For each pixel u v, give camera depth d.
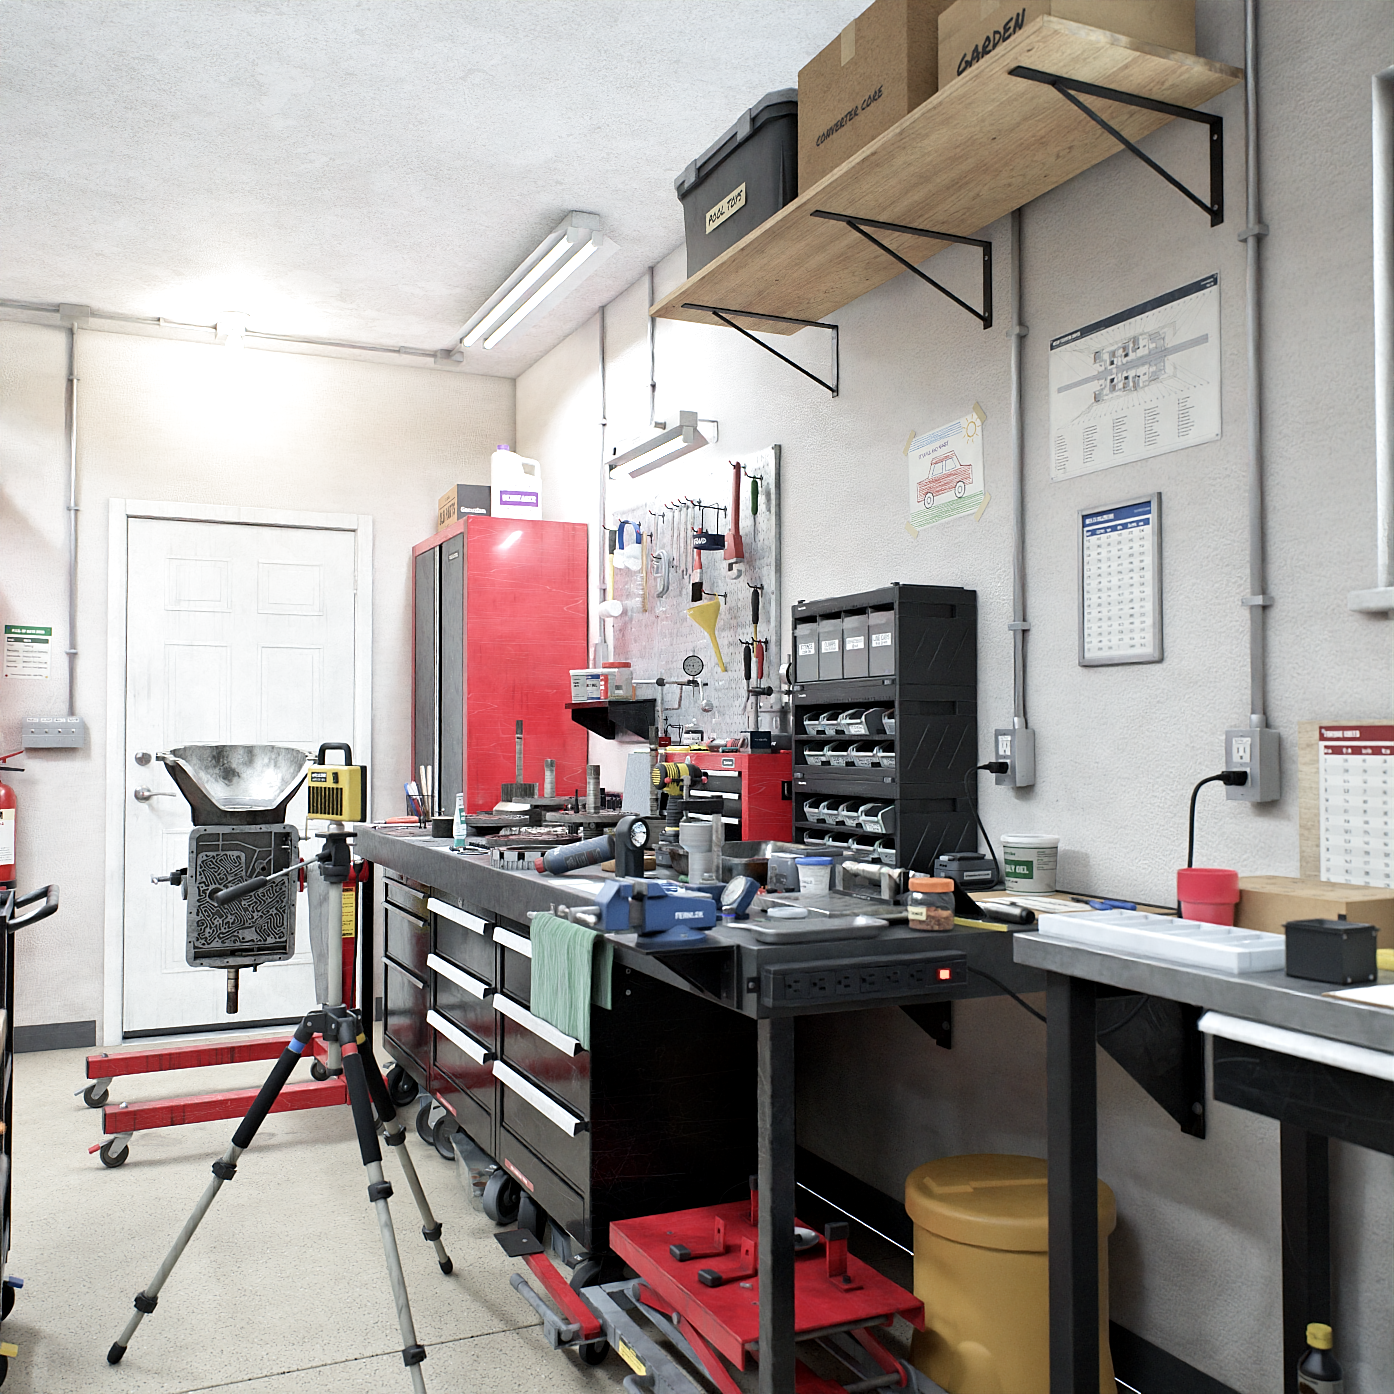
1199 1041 2.296
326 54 3.122
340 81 3.250
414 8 2.926
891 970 1.965
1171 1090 2.291
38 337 5.152
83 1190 3.523
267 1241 3.163
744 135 2.932
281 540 5.508
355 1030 2.586
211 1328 2.698
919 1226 2.330
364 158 3.681
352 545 5.626
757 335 3.835
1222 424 2.277
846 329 3.392
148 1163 3.746
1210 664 2.296
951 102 2.231
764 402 3.792
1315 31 2.115
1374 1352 1.997
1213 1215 2.279
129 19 2.972
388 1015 4.341
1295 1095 1.481
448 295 4.816
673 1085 2.712
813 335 3.543
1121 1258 2.476
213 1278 2.947
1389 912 1.751
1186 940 1.651
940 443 3.016
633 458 4.382
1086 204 2.590
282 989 5.468
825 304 3.266
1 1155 1.279
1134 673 2.460
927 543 3.060
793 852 2.584
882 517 3.232
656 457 4.140
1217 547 2.284
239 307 4.950
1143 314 2.445
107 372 5.250
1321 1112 1.450
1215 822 2.282
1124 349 2.488
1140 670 2.446
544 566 4.999
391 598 5.687
